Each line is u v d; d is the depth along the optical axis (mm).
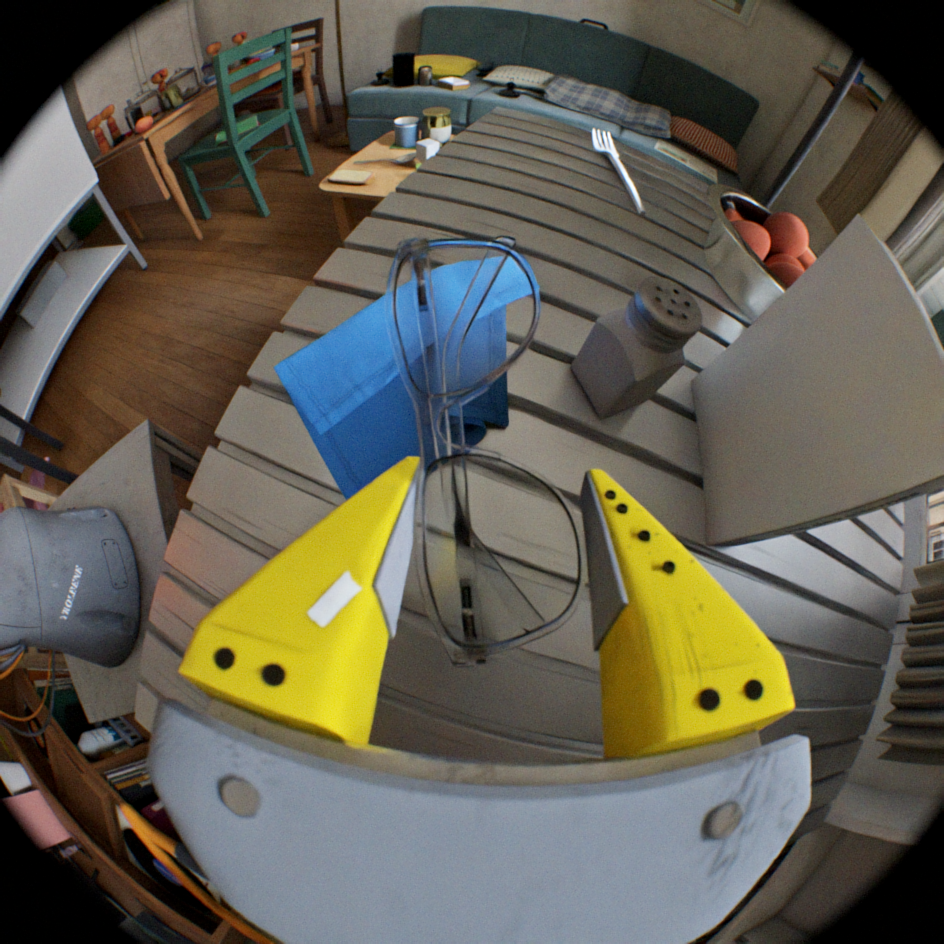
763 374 180
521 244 292
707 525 236
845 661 228
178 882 225
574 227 306
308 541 78
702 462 249
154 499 374
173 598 194
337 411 235
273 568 70
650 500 240
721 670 51
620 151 386
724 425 223
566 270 287
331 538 80
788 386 158
